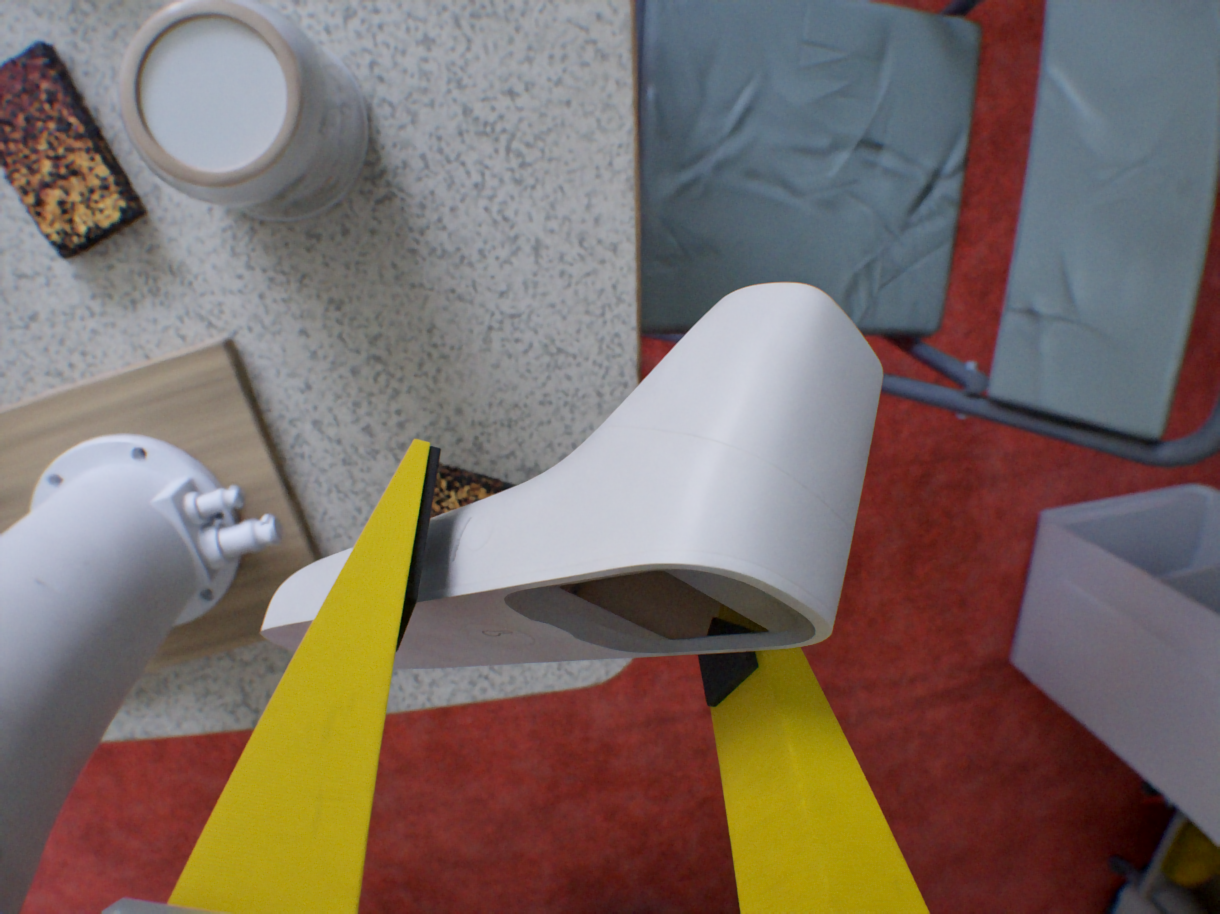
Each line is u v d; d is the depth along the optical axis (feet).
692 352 0.310
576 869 5.297
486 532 0.349
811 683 0.359
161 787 4.440
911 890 0.288
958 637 5.085
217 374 1.262
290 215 1.168
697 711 4.913
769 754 0.335
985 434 4.485
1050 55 1.628
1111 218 1.599
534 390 1.419
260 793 0.223
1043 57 1.647
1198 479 4.984
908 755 5.457
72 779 0.795
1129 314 1.608
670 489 0.274
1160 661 3.727
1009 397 1.921
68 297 1.209
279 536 1.291
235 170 0.861
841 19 2.054
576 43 1.203
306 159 0.911
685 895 5.621
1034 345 1.833
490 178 1.264
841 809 0.307
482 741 4.704
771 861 0.312
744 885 0.325
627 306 1.389
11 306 1.194
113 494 1.142
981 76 3.644
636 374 1.442
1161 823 6.688
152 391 1.252
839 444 0.300
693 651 0.373
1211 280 4.367
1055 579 4.558
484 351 1.375
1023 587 5.026
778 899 0.300
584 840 5.194
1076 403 1.762
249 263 1.247
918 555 4.743
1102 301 1.659
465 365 1.379
